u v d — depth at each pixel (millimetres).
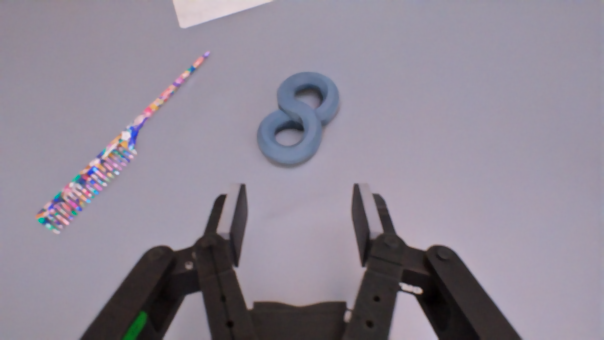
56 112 290
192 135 269
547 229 217
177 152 263
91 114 286
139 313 105
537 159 239
